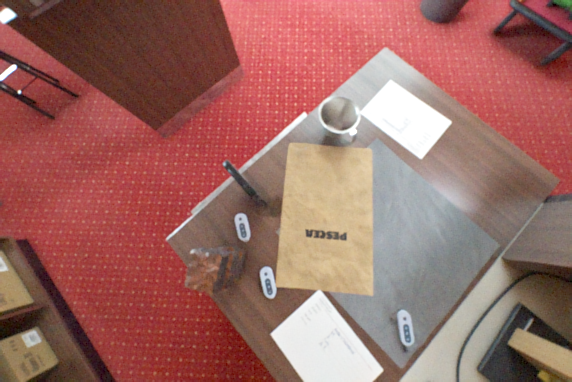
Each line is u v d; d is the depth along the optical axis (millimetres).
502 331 390
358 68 1431
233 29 1526
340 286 419
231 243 444
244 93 1402
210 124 1354
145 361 1057
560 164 1253
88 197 1257
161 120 1216
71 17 674
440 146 485
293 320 408
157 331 1087
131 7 760
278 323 408
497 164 473
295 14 1547
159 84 1048
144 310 1111
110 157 1313
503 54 1437
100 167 1299
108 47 797
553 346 331
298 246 438
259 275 428
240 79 1427
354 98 518
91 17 706
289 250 436
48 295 1051
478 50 1448
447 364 387
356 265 427
